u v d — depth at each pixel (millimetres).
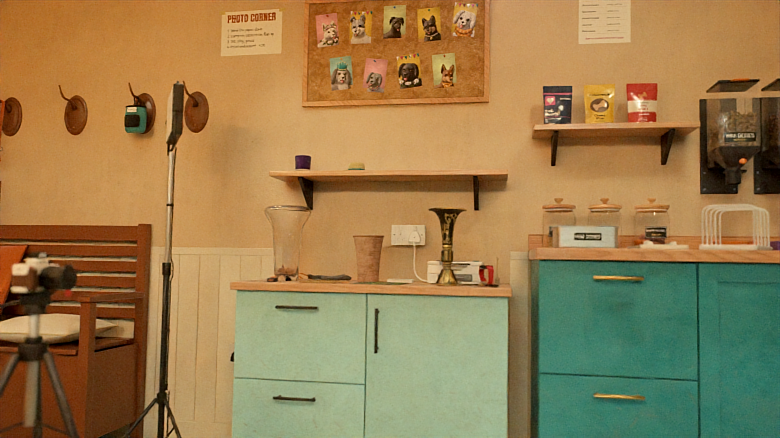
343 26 2919
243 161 2975
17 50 3224
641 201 2657
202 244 2985
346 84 2898
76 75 3156
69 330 2625
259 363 2366
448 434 2231
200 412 2931
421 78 2839
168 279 2563
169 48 3077
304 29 2944
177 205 3019
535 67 2768
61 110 3159
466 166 2793
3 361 2635
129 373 2874
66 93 3160
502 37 2801
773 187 2561
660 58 2680
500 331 2222
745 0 2635
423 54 2845
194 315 2965
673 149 2648
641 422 2087
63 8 3193
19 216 3163
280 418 2340
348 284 2303
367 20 2900
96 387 2639
